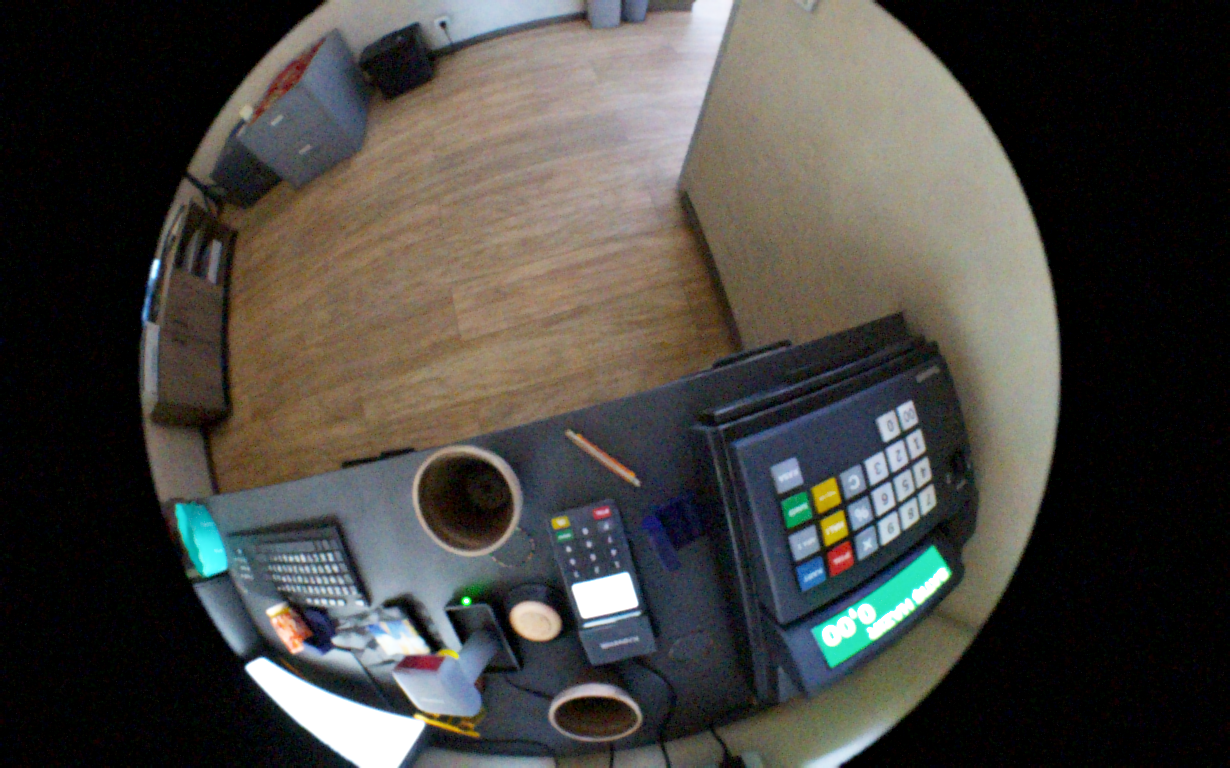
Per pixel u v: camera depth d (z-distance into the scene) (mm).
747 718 416
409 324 1400
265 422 1360
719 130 931
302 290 1421
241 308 1420
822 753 207
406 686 242
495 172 1463
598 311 1401
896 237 467
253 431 1354
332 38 873
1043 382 171
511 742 407
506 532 361
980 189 227
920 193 368
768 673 326
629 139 1477
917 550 282
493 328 1397
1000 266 243
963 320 360
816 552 302
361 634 430
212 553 378
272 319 1410
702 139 1061
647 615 386
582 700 406
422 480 373
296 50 775
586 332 1394
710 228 1281
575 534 416
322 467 1343
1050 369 147
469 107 1508
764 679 335
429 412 1367
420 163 1475
